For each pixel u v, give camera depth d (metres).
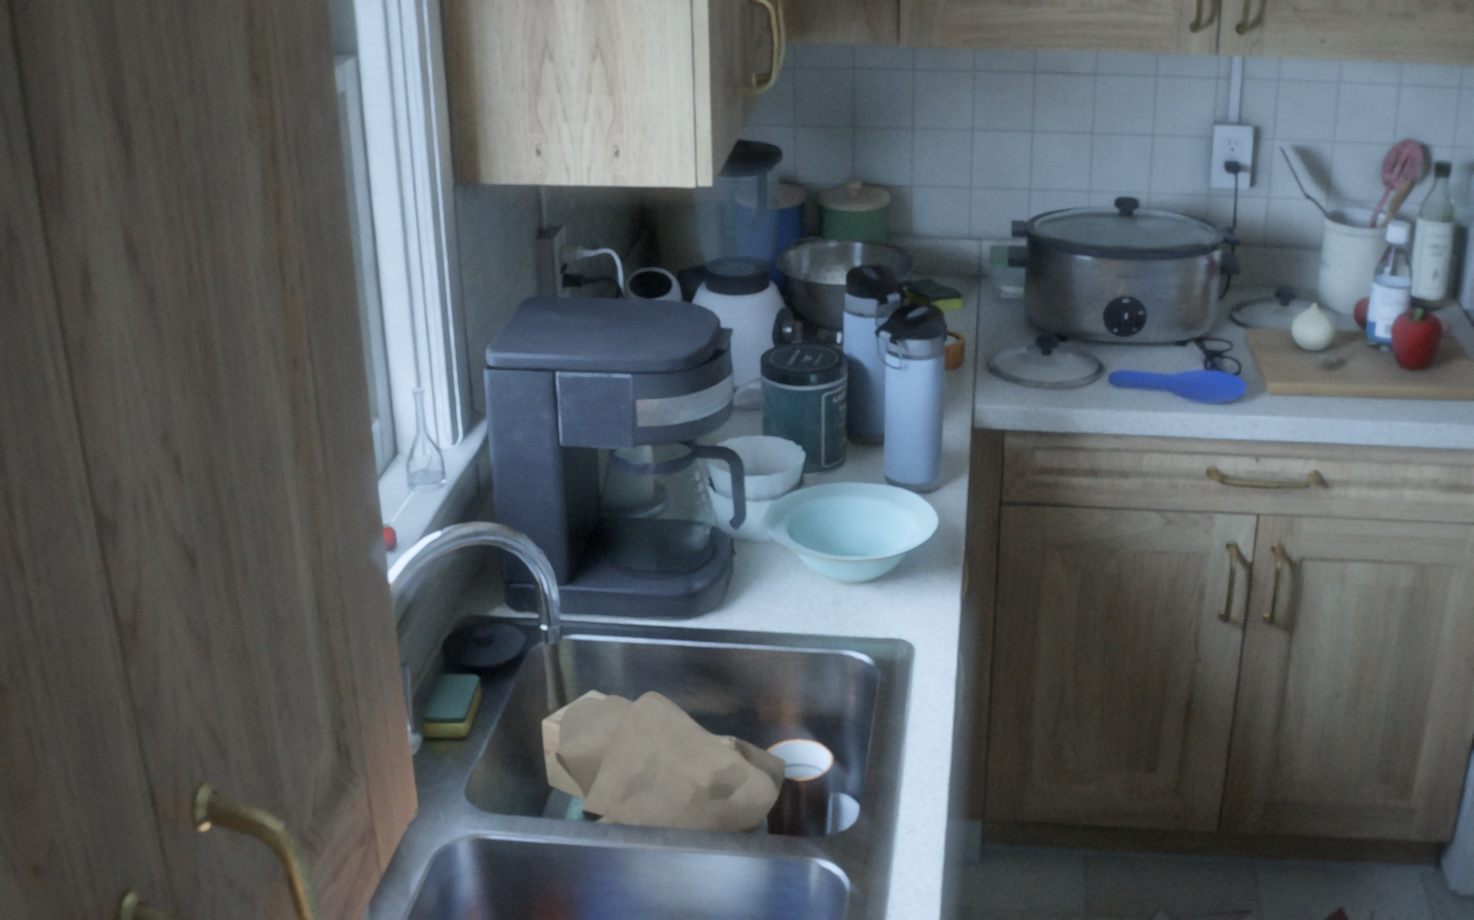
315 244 0.823
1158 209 3.233
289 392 0.822
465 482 2.249
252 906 0.777
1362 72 3.073
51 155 0.580
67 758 0.608
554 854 1.790
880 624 2.166
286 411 0.815
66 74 0.586
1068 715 3.027
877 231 3.176
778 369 2.501
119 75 0.624
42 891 0.602
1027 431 2.817
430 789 1.866
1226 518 2.831
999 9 2.814
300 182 0.801
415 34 1.966
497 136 2.159
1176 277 2.897
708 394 2.083
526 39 2.103
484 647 2.093
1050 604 2.948
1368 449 2.746
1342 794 3.025
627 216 3.233
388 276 2.075
